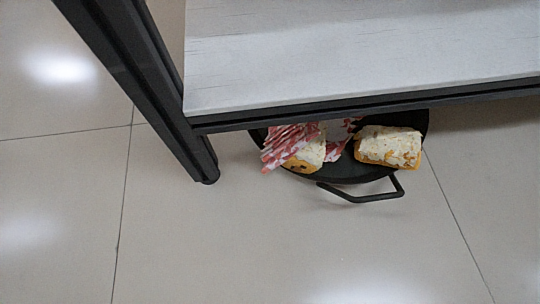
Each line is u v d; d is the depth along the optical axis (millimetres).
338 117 360
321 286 429
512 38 358
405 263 446
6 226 470
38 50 666
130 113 581
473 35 361
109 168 521
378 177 483
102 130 561
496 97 374
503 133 564
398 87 320
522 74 334
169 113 300
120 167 522
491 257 451
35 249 453
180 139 369
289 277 435
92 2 191
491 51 347
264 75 326
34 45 674
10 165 523
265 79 323
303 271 439
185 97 310
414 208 489
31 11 732
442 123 575
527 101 603
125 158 531
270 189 504
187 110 302
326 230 470
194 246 456
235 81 321
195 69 330
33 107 587
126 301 418
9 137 552
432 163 531
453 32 363
